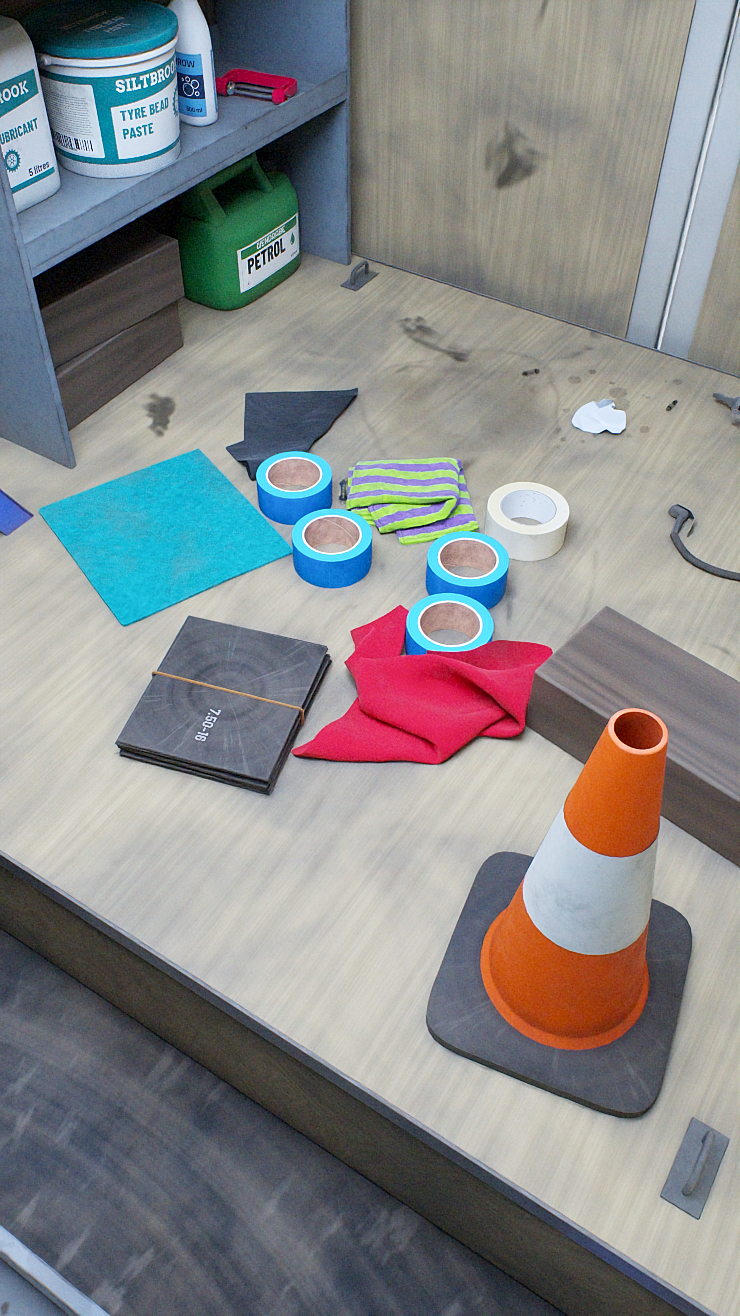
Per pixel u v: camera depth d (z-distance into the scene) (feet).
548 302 6.508
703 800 3.757
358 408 5.739
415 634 4.368
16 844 3.851
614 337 6.263
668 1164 3.137
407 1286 3.660
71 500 5.156
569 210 6.063
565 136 5.809
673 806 3.891
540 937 3.081
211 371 5.963
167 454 5.438
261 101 5.924
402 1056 3.344
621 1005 3.255
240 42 6.216
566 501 5.225
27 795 3.997
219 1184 3.874
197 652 4.368
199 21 5.332
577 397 5.838
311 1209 3.821
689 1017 3.444
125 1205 3.822
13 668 4.430
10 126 4.703
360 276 6.700
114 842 3.862
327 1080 3.435
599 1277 3.197
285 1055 3.511
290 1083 3.678
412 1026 3.410
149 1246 3.733
